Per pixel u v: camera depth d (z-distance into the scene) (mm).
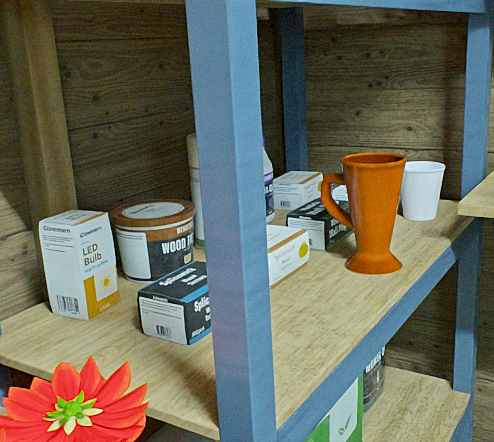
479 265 1144
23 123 773
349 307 717
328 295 754
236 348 466
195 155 912
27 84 749
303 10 1282
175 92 1041
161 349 643
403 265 839
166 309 647
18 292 814
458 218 1038
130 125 958
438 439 1075
